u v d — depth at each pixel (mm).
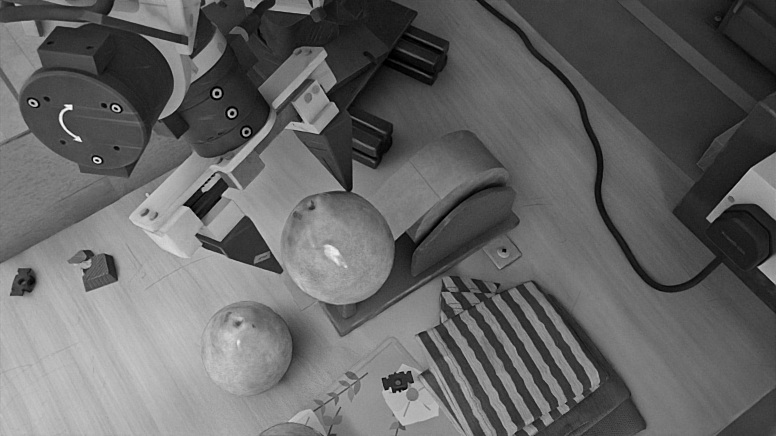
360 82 769
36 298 689
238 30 442
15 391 646
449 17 881
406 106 812
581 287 705
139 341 669
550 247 726
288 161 771
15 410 638
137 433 629
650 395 655
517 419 611
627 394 632
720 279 713
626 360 670
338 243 459
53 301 688
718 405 652
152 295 692
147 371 656
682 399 654
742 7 1899
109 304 687
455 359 648
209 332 592
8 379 651
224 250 428
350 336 675
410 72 824
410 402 644
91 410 638
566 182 765
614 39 2012
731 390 659
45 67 319
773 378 666
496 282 706
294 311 686
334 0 740
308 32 748
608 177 770
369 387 650
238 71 418
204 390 648
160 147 724
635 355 673
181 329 676
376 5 825
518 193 757
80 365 658
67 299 689
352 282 473
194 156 442
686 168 1802
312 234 455
